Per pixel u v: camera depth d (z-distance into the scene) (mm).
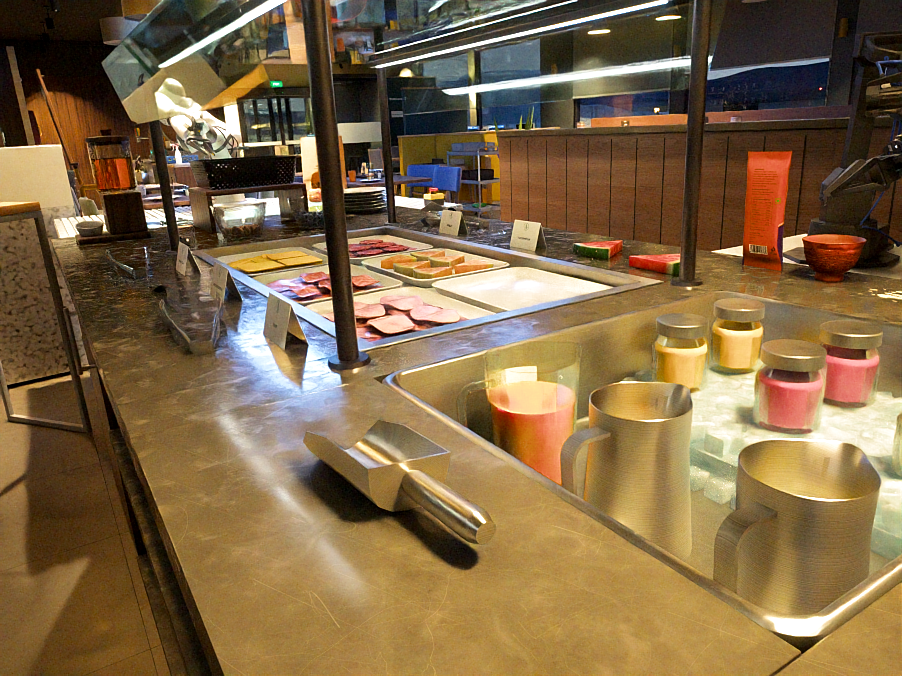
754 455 524
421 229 1831
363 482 465
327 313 1130
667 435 574
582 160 3166
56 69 12000
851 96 7343
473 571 413
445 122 10271
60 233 2794
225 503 504
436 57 14068
